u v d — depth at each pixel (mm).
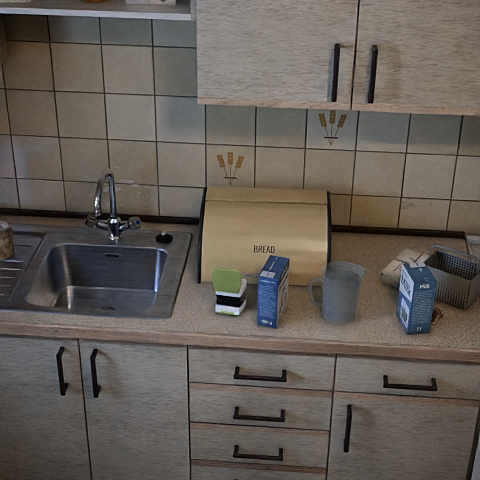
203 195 2713
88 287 2875
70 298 2825
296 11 2249
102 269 2846
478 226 2862
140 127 2784
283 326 2458
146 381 2542
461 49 2263
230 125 2757
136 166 2852
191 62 2667
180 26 2615
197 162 2828
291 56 2307
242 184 2854
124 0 2393
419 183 2804
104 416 2620
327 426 2572
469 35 2244
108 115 2772
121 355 2503
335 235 2886
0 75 2735
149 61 2675
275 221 2630
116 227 2819
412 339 2415
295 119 2730
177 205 2911
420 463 2613
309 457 2636
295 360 2464
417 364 2438
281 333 2431
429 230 2877
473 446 2594
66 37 2659
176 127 2774
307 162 2798
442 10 2219
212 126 2763
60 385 2518
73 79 2723
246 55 2316
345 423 2561
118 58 2678
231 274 2412
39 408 2624
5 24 2654
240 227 2621
